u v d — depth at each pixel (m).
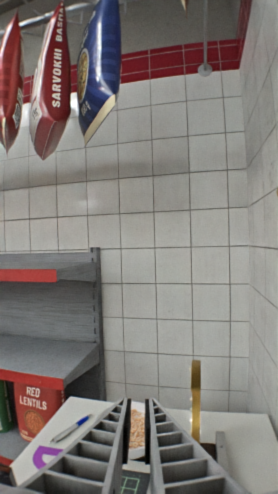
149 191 1.026
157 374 1.044
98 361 1.037
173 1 0.975
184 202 0.999
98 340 1.045
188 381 1.018
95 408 0.683
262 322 0.755
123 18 1.024
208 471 0.060
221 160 0.964
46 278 0.751
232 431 0.570
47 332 1.116
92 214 1.080
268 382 0.666
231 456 0.491
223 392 0.990
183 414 0.649
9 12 1.155
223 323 0.983
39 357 0.907
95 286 1.056
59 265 0.891
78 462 0.059
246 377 0.969
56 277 0.746
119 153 1.047
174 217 1.009
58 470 0.058
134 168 1.036
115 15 0.478
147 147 1.022
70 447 0.066
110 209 1.063
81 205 1.090
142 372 1.057
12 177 1.159
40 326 1.123
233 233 0.964
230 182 0.960
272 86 0.557
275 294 0.624
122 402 0.116
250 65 0.745
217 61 0.951
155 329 1.040
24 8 1.134
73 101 1.083
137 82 1.021
